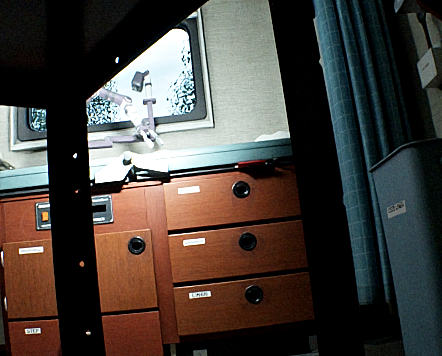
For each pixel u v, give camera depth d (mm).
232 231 1898
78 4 644
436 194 1165
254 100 2712
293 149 499
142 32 738
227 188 1929
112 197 1941
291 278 1865
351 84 1724
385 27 1751
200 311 1841
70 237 873
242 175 1939
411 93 1794
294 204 1918
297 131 428
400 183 1266
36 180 1912
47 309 1837
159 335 1823
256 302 1846
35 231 1914
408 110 1832
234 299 1850
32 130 2708
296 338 1900
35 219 1923
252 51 2767
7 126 2681
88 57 800
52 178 877
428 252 1158
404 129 1690
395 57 1881
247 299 1847
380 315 2106
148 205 1936
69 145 910
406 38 1763
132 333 1823
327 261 415
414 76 1744
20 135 2662
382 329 2089
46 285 1854
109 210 1927
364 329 2302
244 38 2782
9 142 2664
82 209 882
